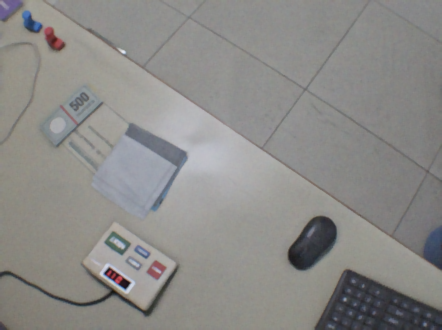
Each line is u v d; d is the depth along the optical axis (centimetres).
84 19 192.7
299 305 79.0
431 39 189.8
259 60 184.6
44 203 85.8
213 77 181.6
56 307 78.1
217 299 79.5
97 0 196.6
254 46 187.0
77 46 99.3
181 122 92.3
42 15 102.8
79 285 79.9
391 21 192.8
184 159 88.8
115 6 195.1
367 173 166.9
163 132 91.5
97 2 196.2
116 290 76.2
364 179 166.0
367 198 163.3
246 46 187.0
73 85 95.5
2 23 102.3
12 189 86.7
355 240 83.4
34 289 79.2
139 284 77.0
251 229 84.4
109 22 191.9
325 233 80.5
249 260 82.2
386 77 182.1
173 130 91.7
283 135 172.5
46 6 103.9
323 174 166.8
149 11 193.8
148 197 85.6
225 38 188.4
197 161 89.3
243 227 84.5
